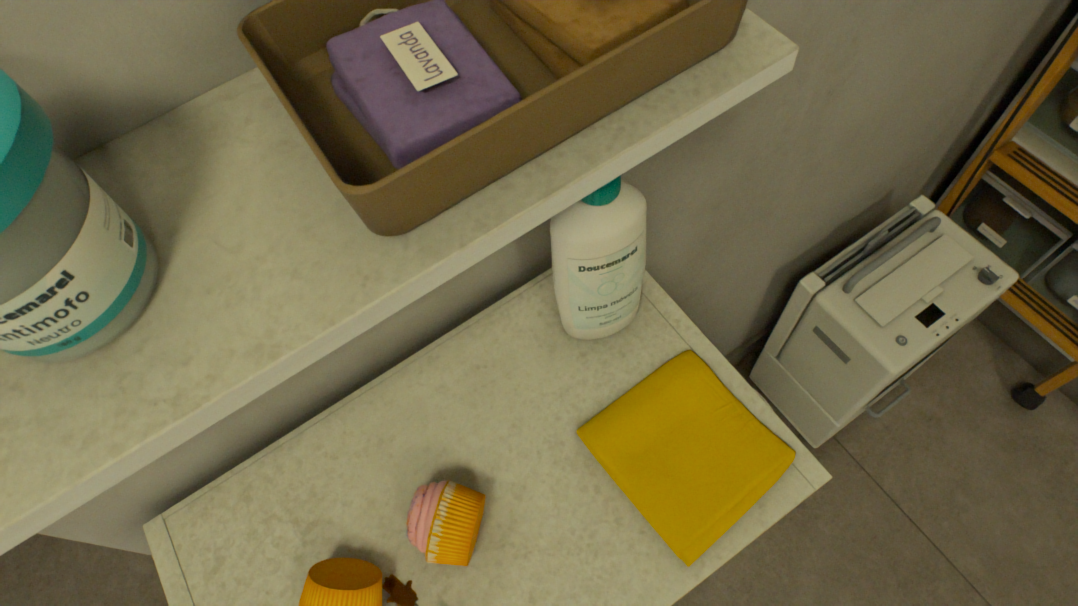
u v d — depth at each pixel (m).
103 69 0.288
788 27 0.594
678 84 0.296
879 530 1.347
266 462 0.571
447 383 0.591
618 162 0.283
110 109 0.302
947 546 1.321
